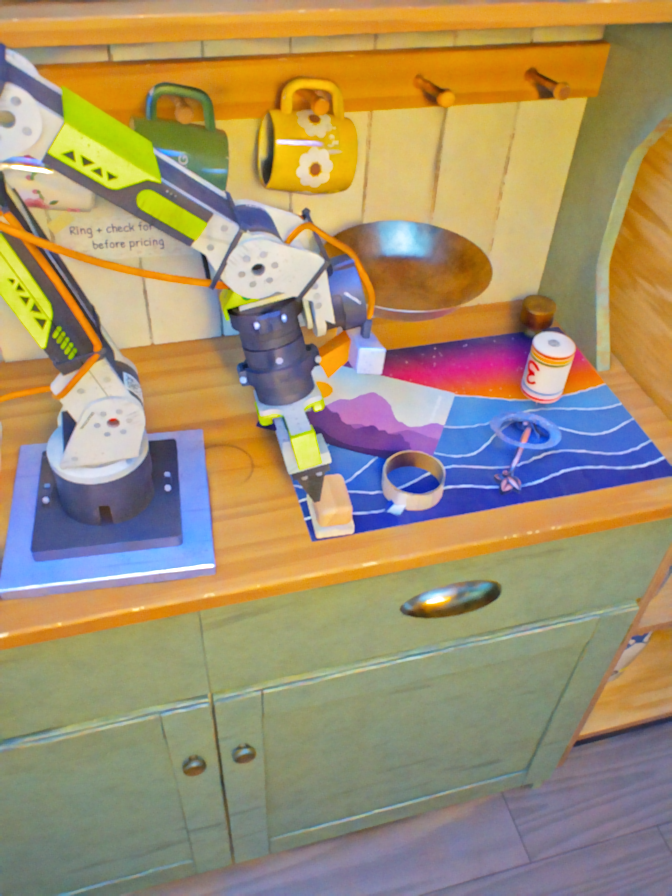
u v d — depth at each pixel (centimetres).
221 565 78.4
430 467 88.3
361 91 86.6
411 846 141.8
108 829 108.9
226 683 91.2
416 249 95.3
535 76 88.8
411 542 81.6
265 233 62.9
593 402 99.2
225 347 104.5
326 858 139.8
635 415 97.9
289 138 80.1
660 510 87.0
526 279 113.2
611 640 109.3
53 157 53.8
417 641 96.3
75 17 58.4
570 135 99.3
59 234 90.3
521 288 114.1
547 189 103.8
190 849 121.2
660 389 102.8
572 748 156.5
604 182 95.9
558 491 87.7
